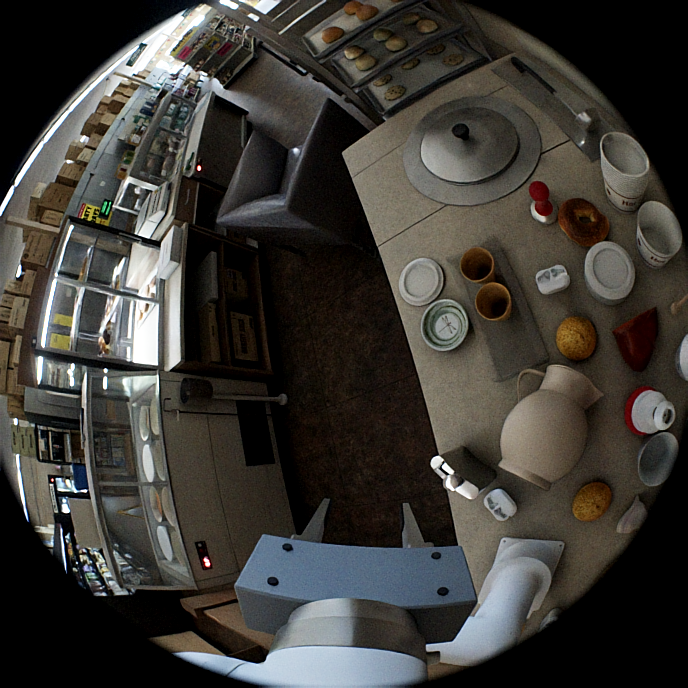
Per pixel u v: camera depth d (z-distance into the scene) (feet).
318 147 4.384
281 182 5.989
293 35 2.595
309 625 0.320
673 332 0.995
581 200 1.386
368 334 6.019
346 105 7.675
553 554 1.189
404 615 0.360
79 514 3.663
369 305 6.108
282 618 0.408
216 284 7.065
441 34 1.984
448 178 2.062
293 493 6.493
